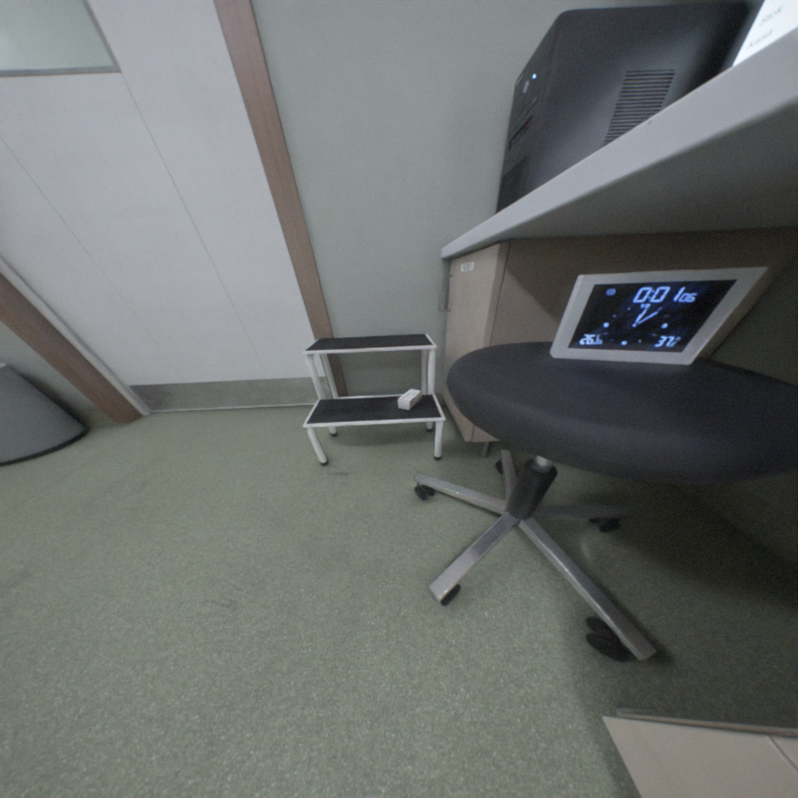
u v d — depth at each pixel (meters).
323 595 0.469
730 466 0.160
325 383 1.128
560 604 0.441
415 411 0.722
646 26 0.393
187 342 0.980
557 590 0.461
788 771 0.137
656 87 0.438
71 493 0.741
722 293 0.235
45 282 0.827
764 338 0.506
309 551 0.548
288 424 1.060
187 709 0.348
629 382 0.238
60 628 0.439
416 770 0.297
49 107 0.589
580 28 0.393
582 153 0.485
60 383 0.999
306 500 0.680
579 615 0.426
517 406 0.216
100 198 0.696
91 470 0.834
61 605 0.472
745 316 0.530
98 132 0.617
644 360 0.288
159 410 1.198
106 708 0.352
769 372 0.503
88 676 0.382
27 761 0.314
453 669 0.373
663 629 0.405
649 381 0.238
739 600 0.436
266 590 0.481
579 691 0.348
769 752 0.144
